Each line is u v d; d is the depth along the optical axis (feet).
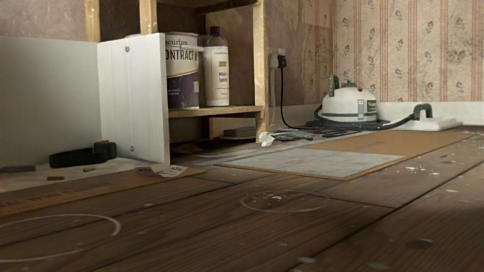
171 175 2.851
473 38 6.057
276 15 6.251
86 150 3.324
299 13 6.682
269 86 6.180
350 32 7.226
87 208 2.147
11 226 1.881
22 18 3.645
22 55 3.074
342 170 2.863
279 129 5.929
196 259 1.450
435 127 5.377
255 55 4.570
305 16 6.790
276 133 5.416
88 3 3.978
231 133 5.120
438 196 2.190
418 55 6.551
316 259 1.423
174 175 2.836
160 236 1.698
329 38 7.361
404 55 6.685
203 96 4.776
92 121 3.492
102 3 4.191
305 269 1.346
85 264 1.437
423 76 6.528
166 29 4.778
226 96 4.463
